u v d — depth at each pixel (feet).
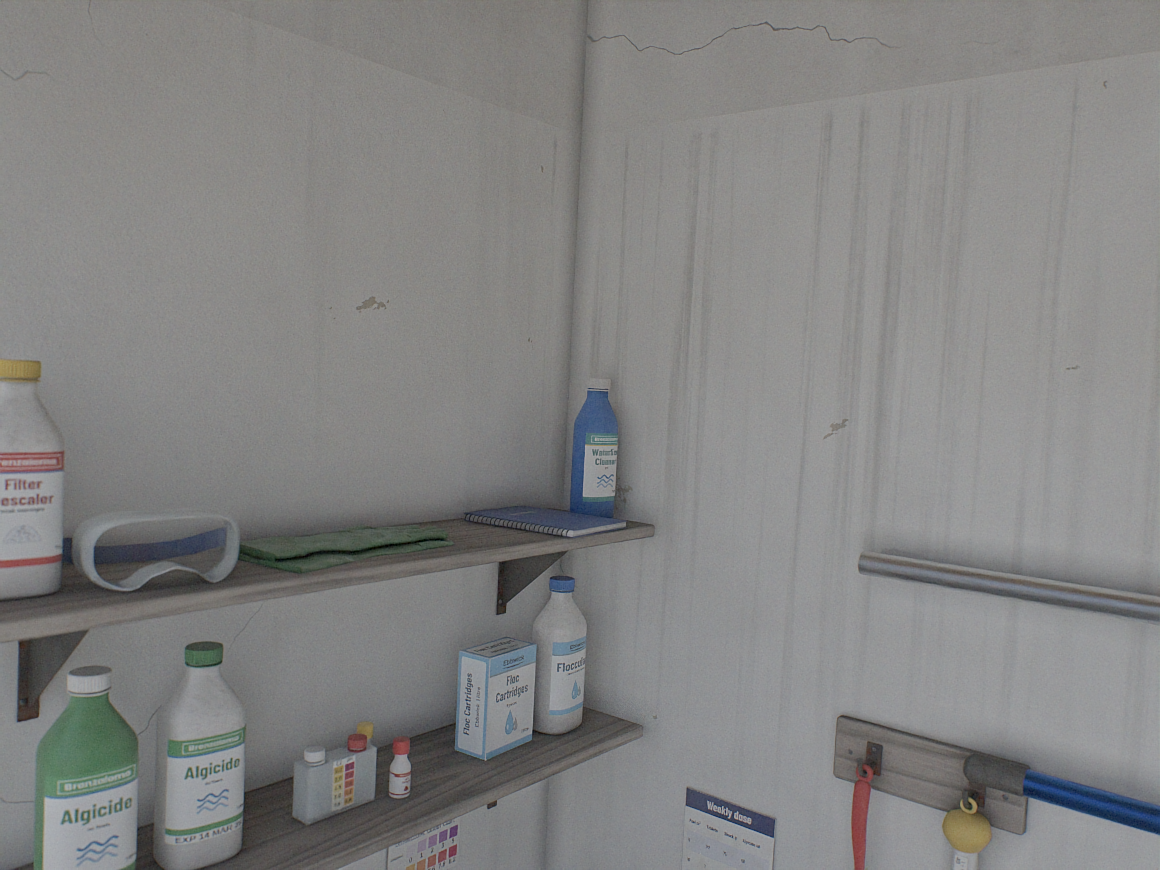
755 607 4.942
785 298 4.821
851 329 4.608
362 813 4.052
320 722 4.491
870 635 4.564
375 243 4.534
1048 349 4.070
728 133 5.013
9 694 3.440
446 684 5.098
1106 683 3.946
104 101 3.543
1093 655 3.975
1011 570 4.170
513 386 5.327
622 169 5.437
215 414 3.972
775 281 4.854
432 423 4.890
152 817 3.888
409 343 4.736
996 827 4.177
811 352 4.737
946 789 4.299
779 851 4.871
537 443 5.515
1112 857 3.938
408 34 4.594
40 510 2.989
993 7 4.194
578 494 5.195
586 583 5.626
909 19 4.421
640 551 5.385
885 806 4.527
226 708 3.571
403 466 4.764
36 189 3.388
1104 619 3.948
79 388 3.549
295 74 4.143
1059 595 3.883
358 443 4.542
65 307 3.491
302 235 4.227
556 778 5.783
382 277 4.580
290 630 4.328
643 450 5.366
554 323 5.552
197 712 3.502
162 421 3.801
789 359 4.810
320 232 4.297
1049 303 4.066
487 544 4.335
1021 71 4.125
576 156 5.594
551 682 5.014
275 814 4.003
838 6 4.633
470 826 5.318
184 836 3.495
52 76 3.401
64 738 3.148
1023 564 4.139
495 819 5.472
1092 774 3.981
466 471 5.098
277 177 4.112
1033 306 4.105
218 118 3.888
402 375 4.717
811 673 4.753
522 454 5.424
